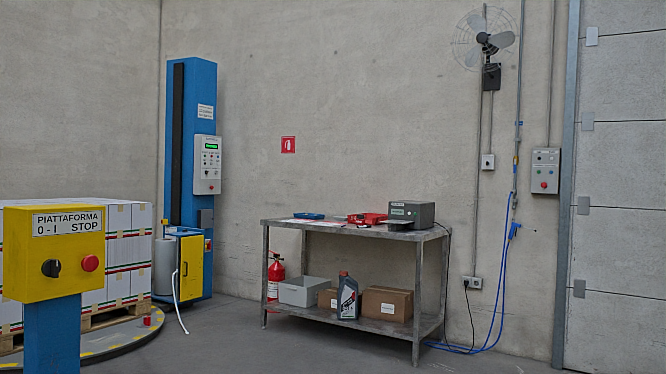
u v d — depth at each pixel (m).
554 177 3.329
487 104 3.622
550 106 3.400
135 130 5.249
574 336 3.269
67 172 4.625
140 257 3.877
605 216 3.166
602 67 3.163
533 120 3.458
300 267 4.519
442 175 3.807
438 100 3.815
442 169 3.806
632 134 3.083
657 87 3.011
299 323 4.129
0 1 4.067
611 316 3.156
